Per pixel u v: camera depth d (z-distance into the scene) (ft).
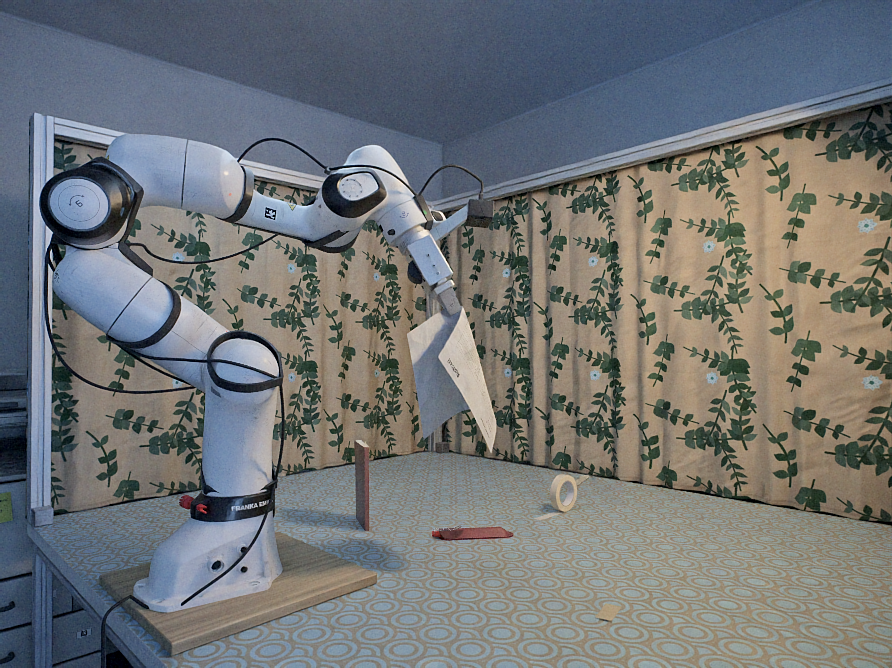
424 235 3.493
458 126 10.780
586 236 6.013
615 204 5.775
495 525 4.258
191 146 2.997
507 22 7.359
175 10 7.020
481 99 9.623
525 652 2.476
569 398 6.160
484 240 7.011
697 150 5.229
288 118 9.550
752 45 7.508
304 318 6.324
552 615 2.815
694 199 5.248
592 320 5.944
